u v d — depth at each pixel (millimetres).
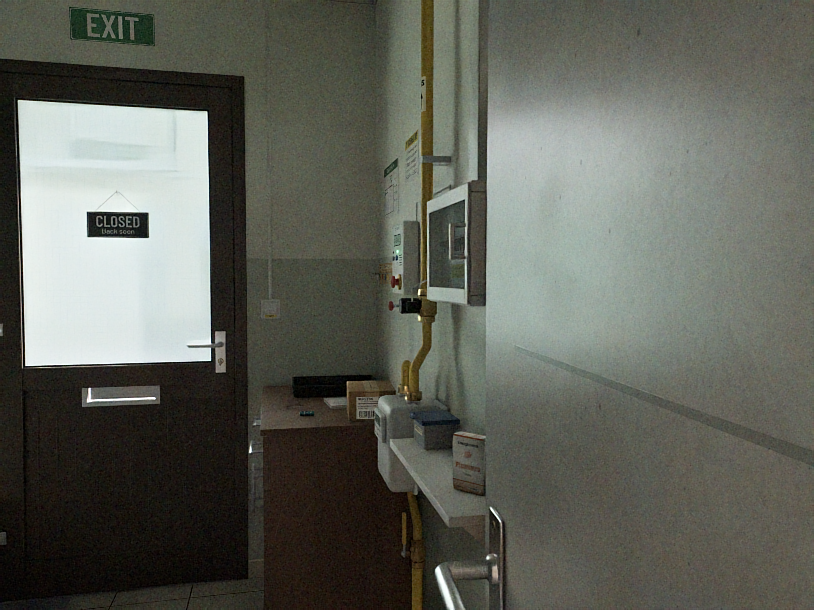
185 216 2820
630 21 367
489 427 686
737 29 273
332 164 2925
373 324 2992
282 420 2116
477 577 642
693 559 306
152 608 2667
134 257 2786
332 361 2961
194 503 2871
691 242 305
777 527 250
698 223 300
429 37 1743
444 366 1844
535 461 535
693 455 305
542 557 520
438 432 1525
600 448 408
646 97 348
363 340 2986
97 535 2797
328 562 2052
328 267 2940
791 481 242
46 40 2679
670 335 324
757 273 260
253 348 2889
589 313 423
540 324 520
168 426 2835
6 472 2705
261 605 2682
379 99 2870
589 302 423
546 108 505
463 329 1661
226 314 2851
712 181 289
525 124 558
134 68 2737
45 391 2733
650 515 346
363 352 2988
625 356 373
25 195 2694
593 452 418
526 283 556
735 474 274
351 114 2933
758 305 259
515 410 591
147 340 2809
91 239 2750
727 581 281
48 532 2759
